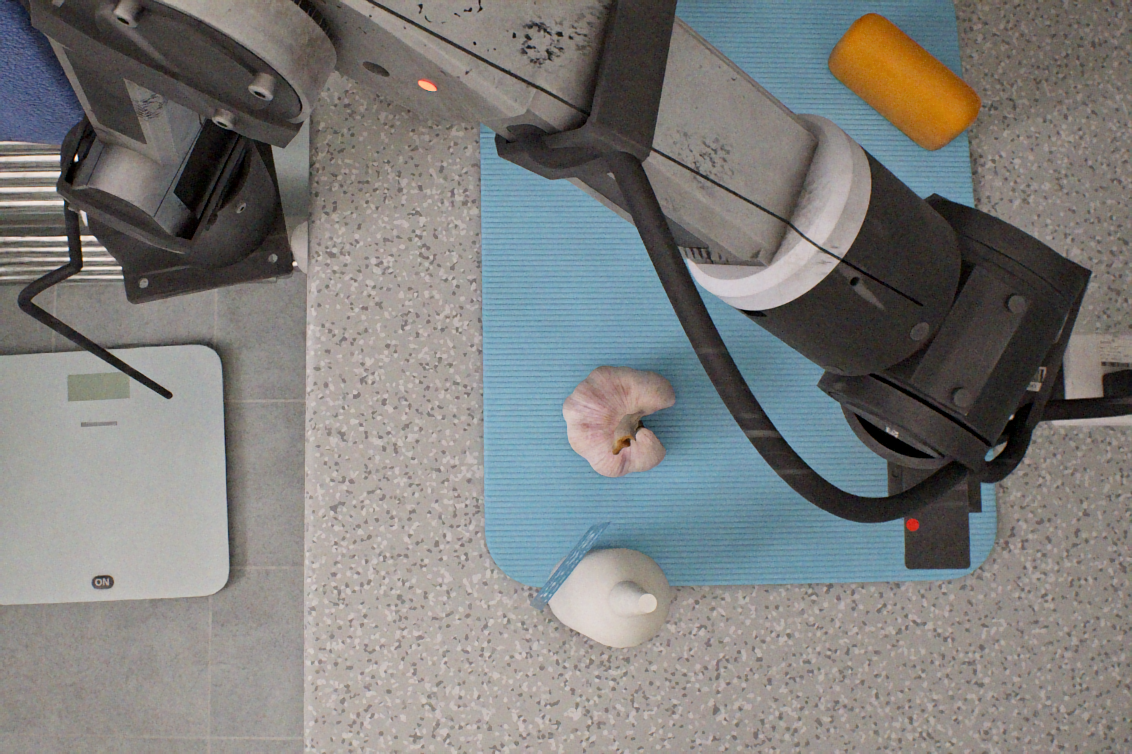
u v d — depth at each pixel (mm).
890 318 348
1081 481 664
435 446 666
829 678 647
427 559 657
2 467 1499
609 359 670
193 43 269
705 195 320
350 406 669
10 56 704
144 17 265
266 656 1488
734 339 672
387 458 665
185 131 494
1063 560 657
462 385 671
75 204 543
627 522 657
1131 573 656
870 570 653
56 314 1554
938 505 510
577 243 681
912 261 343
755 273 338
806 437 664
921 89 642
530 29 287
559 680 647
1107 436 668
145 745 1471
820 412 666
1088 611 652
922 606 653
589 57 297
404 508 661
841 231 328
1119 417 477
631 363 670
